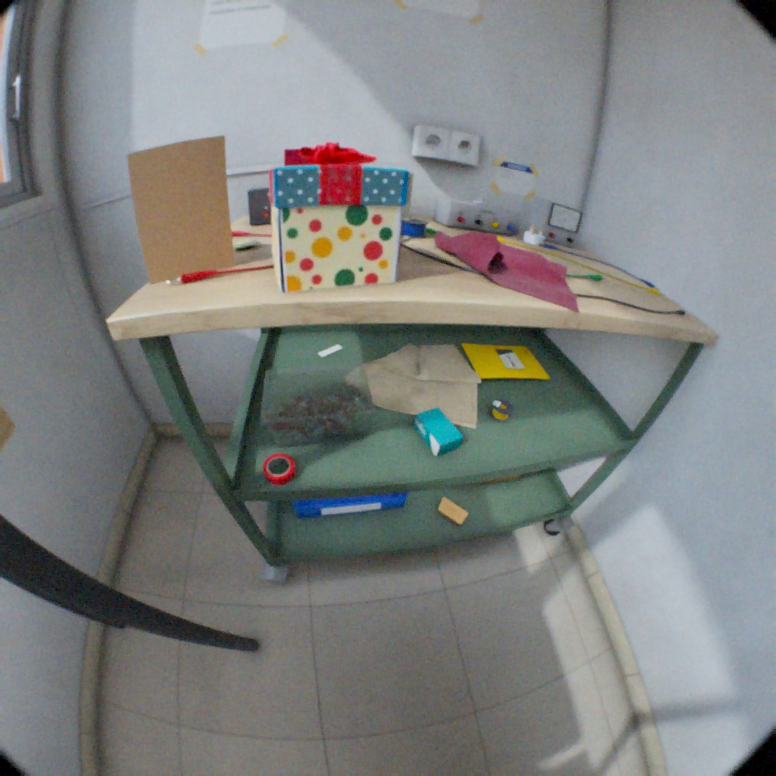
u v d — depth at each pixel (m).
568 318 0.283
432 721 0.452
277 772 0.302
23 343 0.410
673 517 0.484
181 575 0.702
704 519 0.391
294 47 0.401
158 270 0.265
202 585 0.695
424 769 0.336
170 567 0.713
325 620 0.676
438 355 0.818
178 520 0.846
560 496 0.846
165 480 0.958
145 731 0.286
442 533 0.761
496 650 0.605
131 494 0.847
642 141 0.437
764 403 0.273
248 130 0.526
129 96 0.364
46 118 0.263
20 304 0.387
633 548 0.594
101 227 0.568
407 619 0.692
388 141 0.600
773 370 0.250
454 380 0.726
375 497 0.840
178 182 0.220
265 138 0.549
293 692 0.500
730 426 0.357
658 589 0.467
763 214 0.202
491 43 0.414
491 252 0.316
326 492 0.460
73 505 0.546
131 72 0.319
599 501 0.764
